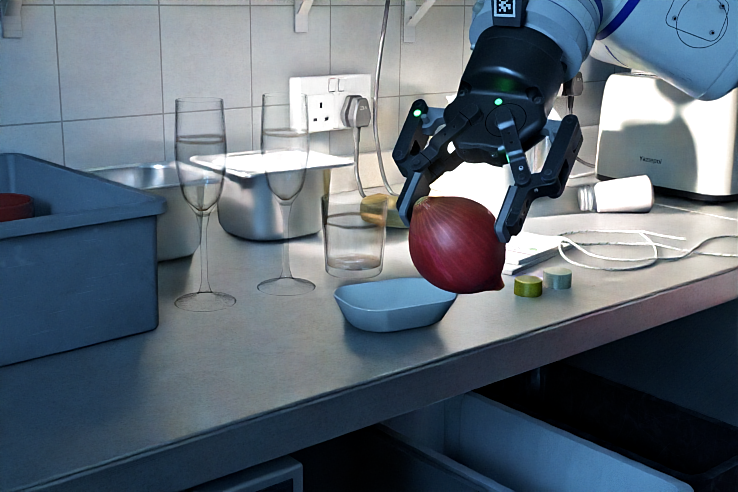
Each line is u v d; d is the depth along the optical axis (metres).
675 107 1.596
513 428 1.550
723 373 1.540
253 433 0.782
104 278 0.914
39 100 1.288
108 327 0.928
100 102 1.343
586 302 1.074
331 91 1.563
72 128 1.324
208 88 1.446
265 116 1.521
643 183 1.488
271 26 1.495
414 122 0.776
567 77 0.803
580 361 1.757
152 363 0.882
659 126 1.623
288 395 0.817
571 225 1.428
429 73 1.724
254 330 0.971
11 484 0.665
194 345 0.927
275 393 0.820
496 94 0.761
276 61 1.513
